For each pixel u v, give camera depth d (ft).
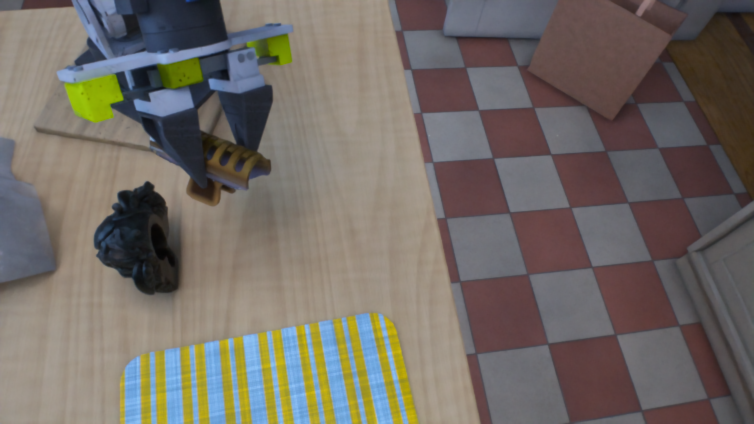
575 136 5.372
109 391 1.468
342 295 1.676
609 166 5.208
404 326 1.641
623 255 4.697
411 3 6.230
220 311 1.616
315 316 1.634
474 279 4.459
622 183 5.113
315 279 1.696
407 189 1.901
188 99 1.031
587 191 5.027
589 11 4.837
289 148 1.952
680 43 6.285
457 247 4.602
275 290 1.666
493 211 4.822
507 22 5.810
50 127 1.870
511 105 5.515
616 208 4.954
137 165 1.861
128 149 1.893
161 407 1.455
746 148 5.488
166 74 0.975
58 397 1.447
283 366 1.543
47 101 1.976
